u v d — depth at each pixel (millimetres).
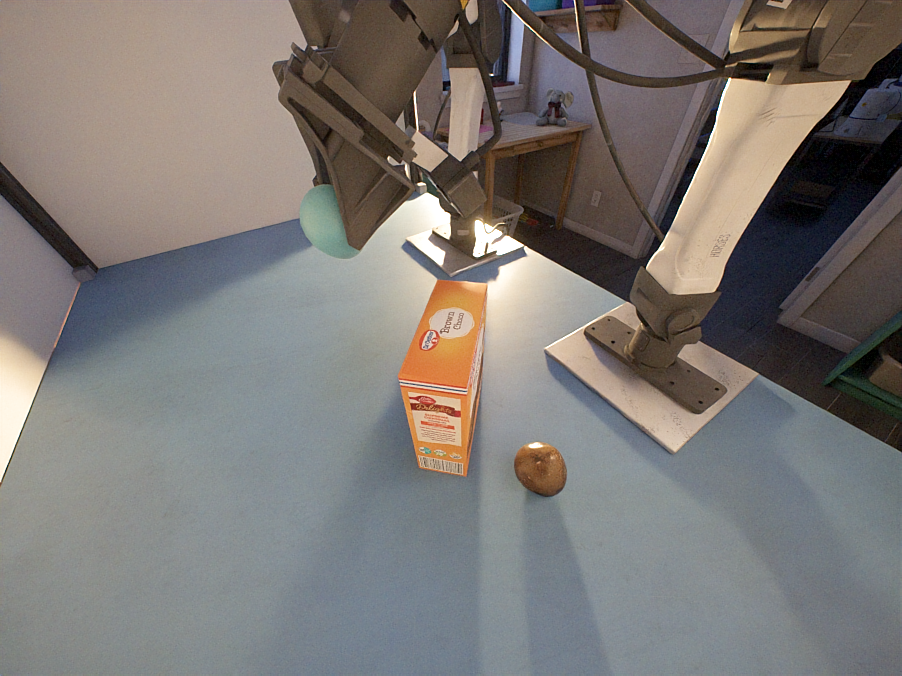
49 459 420
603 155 2352
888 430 1362
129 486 390
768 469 376
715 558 315
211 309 650
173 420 457
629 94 2055
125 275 763
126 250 802
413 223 917
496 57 574
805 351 1704
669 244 363
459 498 365
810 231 2667
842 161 3694
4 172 621
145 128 703
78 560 335
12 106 597
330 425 442
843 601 288
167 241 836
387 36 204
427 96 2257
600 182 2454
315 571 320
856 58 215
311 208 266
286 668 271
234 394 488
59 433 449
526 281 681
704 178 309
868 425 1382
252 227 924
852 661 261
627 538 330
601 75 247
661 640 275
